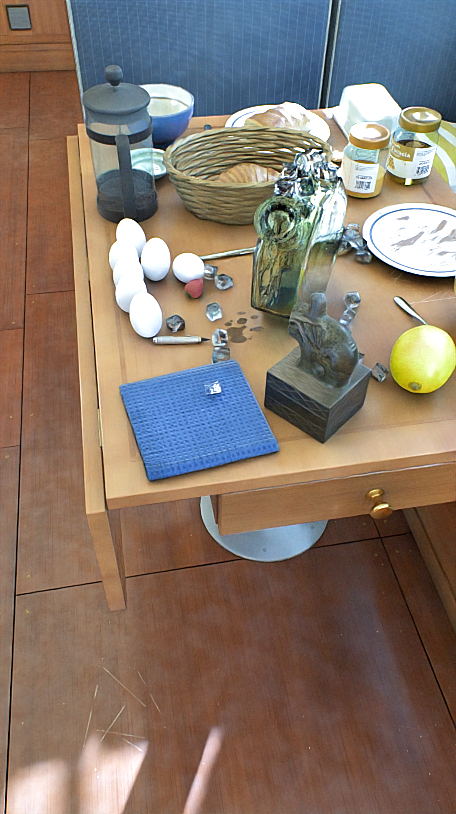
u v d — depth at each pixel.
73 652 1.329
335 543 1.509
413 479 0.798
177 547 1.493
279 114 1.229
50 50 3.179
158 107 1.265
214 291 0.955
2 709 1.256
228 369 0.832
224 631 1.364
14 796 1.162
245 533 1.508
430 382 0.781
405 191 1.153
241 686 1.292
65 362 1.886
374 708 1.271
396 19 1.649
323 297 0.695
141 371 0.842
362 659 1.332
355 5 1.611
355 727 1.247
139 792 1.169
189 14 1.556
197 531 1.522
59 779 1.180
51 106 2.982
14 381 1.831
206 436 0.759
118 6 1.519
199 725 1.243
